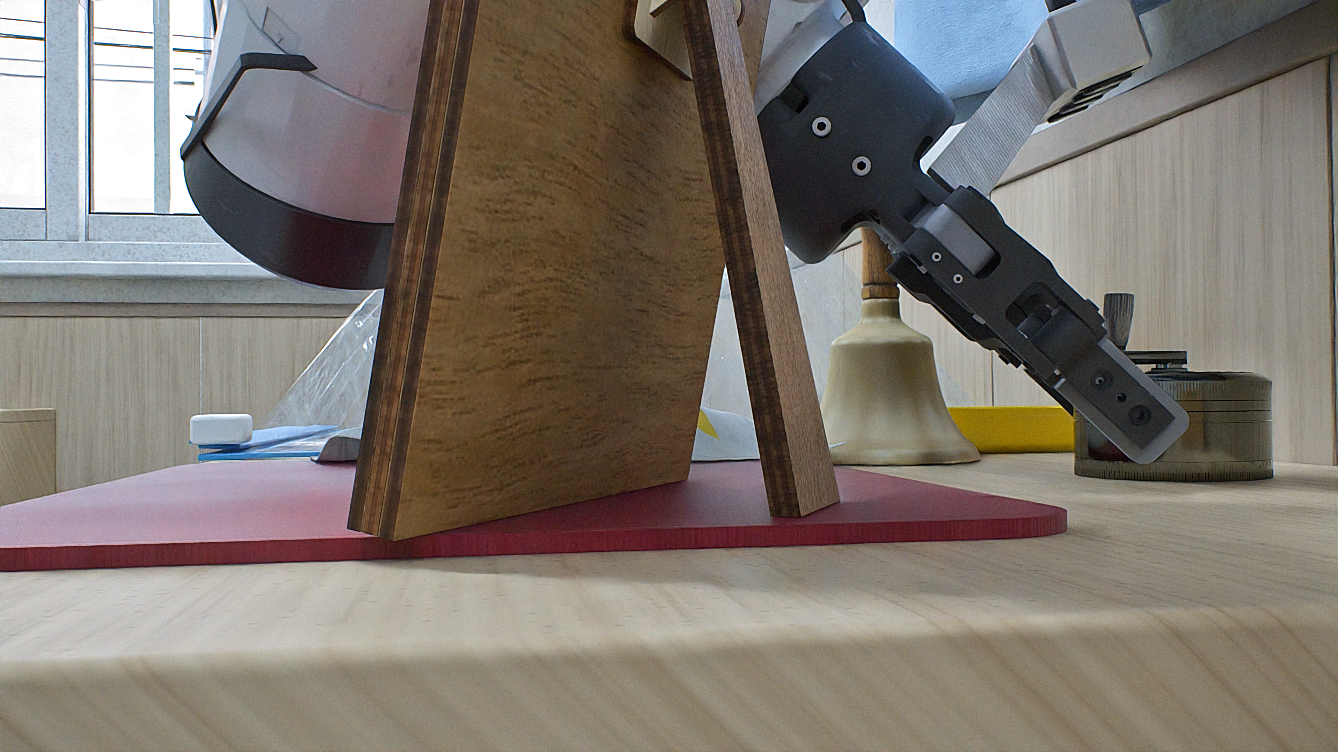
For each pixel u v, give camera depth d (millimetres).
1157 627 152
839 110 371
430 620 151
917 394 484
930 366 493
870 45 381
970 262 340
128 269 1738
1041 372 344
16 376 1754
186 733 131
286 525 229
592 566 198
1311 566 190
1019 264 339
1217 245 519
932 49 572
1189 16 541
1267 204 486
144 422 1784
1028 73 383
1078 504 300
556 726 138
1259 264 491
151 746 130
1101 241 615
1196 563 195
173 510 263
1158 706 151
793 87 393
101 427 1773
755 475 360
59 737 129
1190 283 539
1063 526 239
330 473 390
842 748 144
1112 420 359
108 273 1733
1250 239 497
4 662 130
